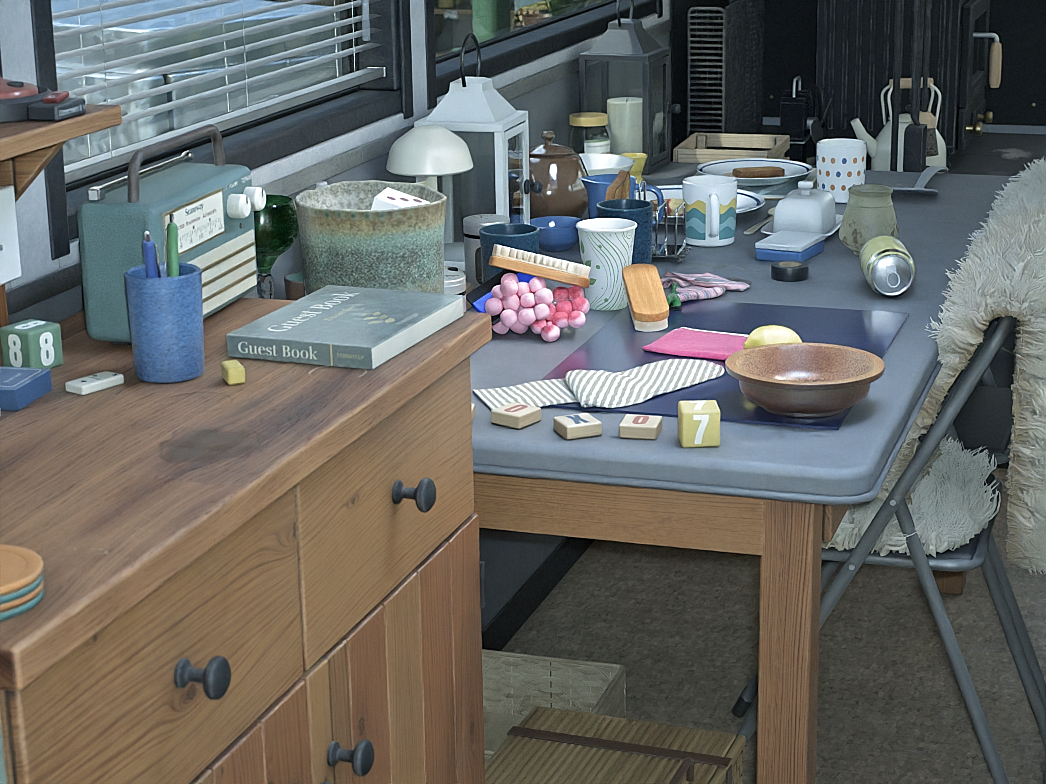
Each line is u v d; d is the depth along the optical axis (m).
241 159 2.412
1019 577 3.756
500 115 2.862
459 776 2.095
